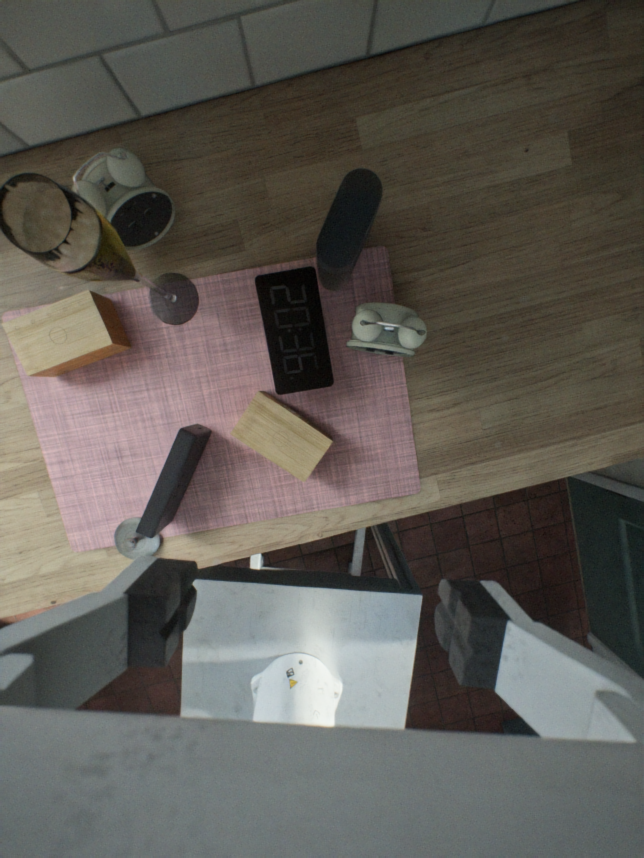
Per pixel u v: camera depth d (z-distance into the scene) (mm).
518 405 456
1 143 383
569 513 1447
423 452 462
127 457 452
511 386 452
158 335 431
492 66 399
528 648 65
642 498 1062
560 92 404
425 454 463
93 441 448
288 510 468
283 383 411
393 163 411
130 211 350
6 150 393
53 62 317
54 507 462
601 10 393
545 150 413
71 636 57
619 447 467
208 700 639
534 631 66
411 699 1558
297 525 473
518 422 459
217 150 405
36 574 475
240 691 638
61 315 386
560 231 426
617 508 1189
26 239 240
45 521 464
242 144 404
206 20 315
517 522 1448
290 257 423
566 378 452
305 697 556
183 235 417
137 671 1508
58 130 385
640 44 399
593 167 416
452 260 428
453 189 417
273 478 461
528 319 440
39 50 305
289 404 447
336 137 406
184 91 377
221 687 635
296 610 617
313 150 407
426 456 463
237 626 619
